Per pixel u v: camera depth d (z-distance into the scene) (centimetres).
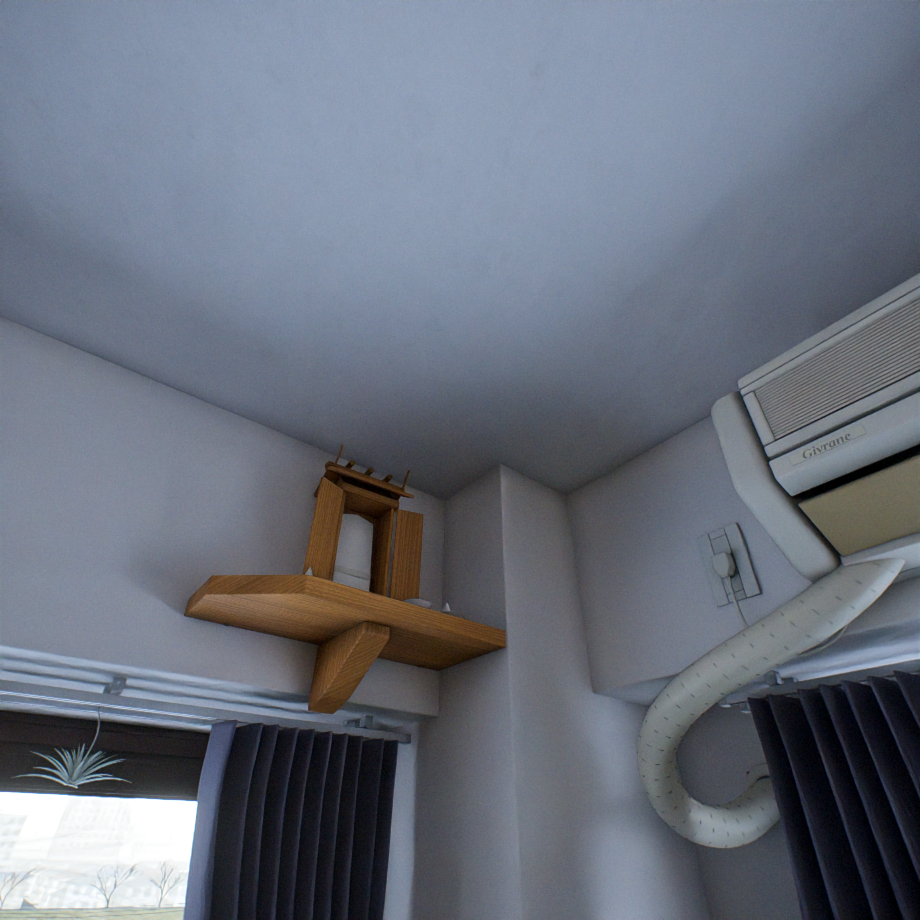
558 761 81.9
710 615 82.2
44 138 59.4
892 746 67.9
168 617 74.5
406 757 96.9
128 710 77.8
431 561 109.8
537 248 69.8
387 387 91.2
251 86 55.2
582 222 66.9
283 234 68.5
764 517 63.5
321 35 51.7
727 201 64.6
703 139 59.0
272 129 58.5
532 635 91.2
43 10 50.3
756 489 62.6
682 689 71.0
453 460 108.3
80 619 68.1
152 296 76.4
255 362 86.7
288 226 67.6
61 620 66.8
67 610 67.7
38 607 66.0
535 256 70.8
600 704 93.8
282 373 88.7
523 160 60.9
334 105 56.5
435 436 102.0
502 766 78.1
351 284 74.5
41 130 58.7
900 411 53.2
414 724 98.7
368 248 70.0
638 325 80.0
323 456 104.9
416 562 92.8
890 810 65.4
